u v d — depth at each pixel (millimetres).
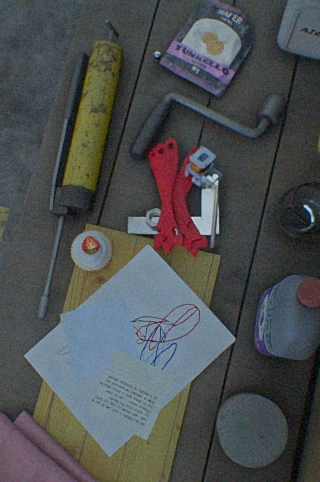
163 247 914
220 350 885
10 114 1810
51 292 907
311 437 826
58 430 867
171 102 959
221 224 922
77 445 863
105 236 878
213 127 951
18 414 875
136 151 916
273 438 791
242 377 880
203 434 866
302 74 965
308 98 957
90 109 900
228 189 932
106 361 883
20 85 1827
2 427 856
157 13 988
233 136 947
